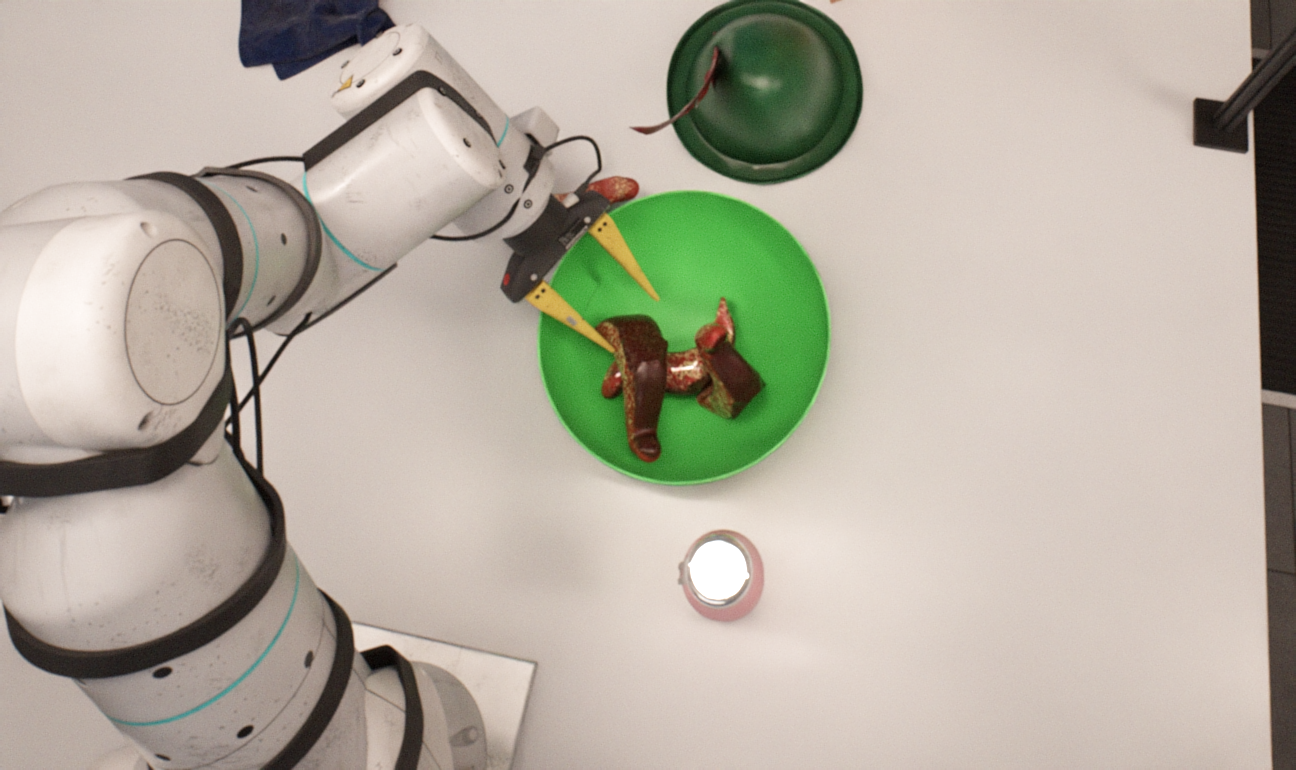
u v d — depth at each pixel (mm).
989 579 1073
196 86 1342
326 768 598
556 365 1091
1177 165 1282
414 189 828
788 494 1112
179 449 481
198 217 637
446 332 1194
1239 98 1222
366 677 642
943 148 1295
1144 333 1188
